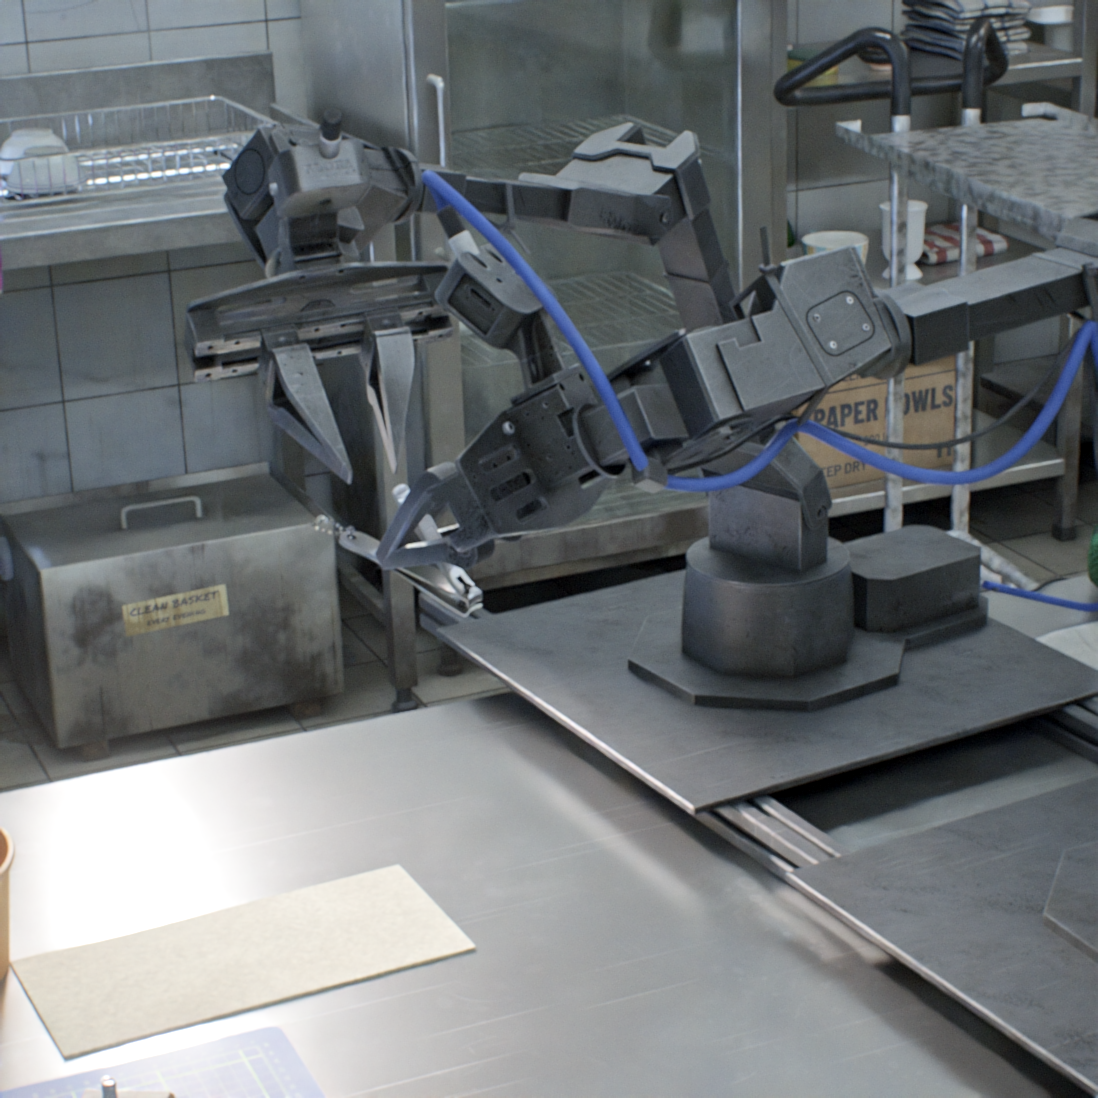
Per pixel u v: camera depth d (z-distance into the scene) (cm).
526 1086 142.4
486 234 121.0
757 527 185.9
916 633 191.8
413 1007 150.9
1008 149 341.2
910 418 440.3
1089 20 421.9
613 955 156.1
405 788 179.4
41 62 399.5
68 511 394.4
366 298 139.6
